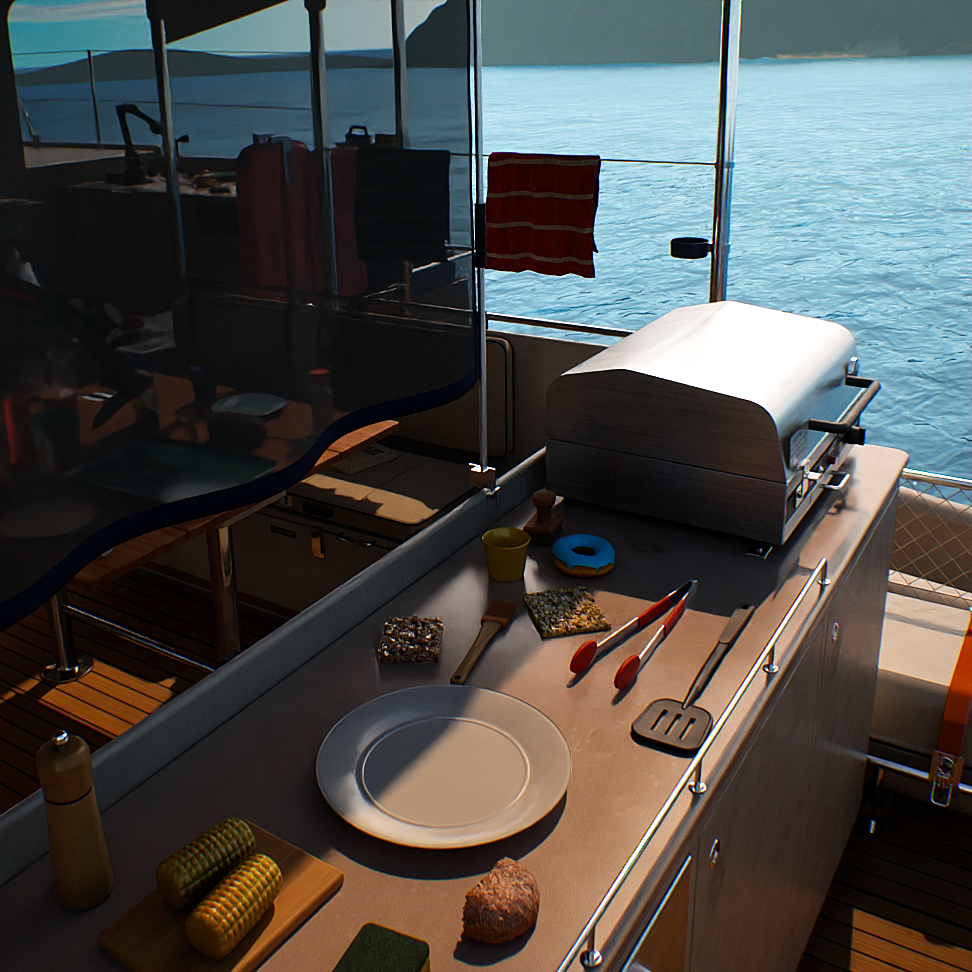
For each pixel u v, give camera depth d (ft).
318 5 4.336
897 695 7.352
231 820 3.339
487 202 10.027
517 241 9.947
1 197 3.137
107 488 3.787
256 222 3.955
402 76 4.704
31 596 3.402
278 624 10.580
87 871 3.204
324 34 4.395
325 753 3.848
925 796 7.429
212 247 3.848
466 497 9.836
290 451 4.312
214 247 3.852
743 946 4.730
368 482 10.005
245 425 4.097
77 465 3.631
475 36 5.128
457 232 5.136
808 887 6.014
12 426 3.255
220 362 3.972
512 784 3.723
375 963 2.895
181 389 3.914
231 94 3.767
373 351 4.952
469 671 4.416
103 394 3.710
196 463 4.017
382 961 2.901
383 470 10.270
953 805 7.331
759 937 5.014
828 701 5.628
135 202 3.656
